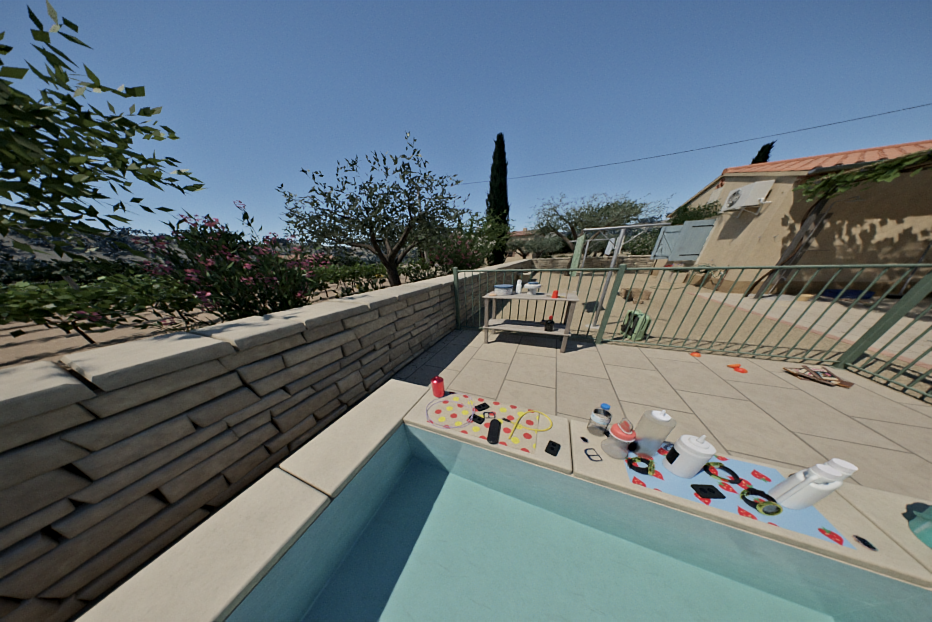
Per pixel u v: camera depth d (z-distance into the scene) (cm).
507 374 195.4
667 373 186.6
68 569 65.9
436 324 265.5
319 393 134.9
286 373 114.6
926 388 155.2
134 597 43.7
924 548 46.0
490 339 278.0
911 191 345.9
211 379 90.5
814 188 344.9
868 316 304.8
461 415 89.5
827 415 134.7
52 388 58.9
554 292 207.9
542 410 148.9
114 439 69.7
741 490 58.2
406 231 604.9
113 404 68.1
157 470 79.8
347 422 88.7
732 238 498.3
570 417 141.5
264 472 113.6
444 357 233.2
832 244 400.3
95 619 41.1
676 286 599.5
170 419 81.0
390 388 110.7
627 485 60.7
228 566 47.6
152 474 78.5
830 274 418.3
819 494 49.7
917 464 103.3
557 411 147.5
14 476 56.6
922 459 105.6
